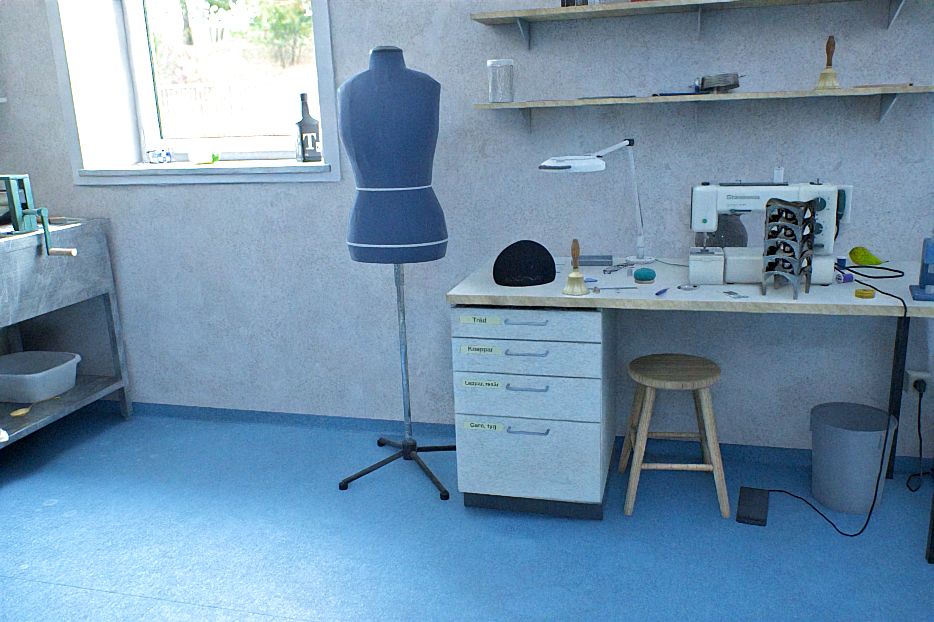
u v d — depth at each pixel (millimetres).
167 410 3497
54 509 2706
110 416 3543
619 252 2803
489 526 2488
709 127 2621
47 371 3143
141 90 3514
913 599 2050
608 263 2656
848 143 2525
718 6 2425
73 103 3217
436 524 2512
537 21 2655
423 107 2475
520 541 2396
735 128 2601
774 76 2532
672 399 2887
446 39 2774
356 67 2884
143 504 2718
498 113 2792
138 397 3525
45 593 2223
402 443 2867
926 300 2060
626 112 2678
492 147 2827
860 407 2596
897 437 2713
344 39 2870
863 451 2407
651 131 2672
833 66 2481
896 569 2182
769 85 2542
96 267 3217
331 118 2944
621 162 2723
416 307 3062
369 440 3176
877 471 2435
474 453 2483
